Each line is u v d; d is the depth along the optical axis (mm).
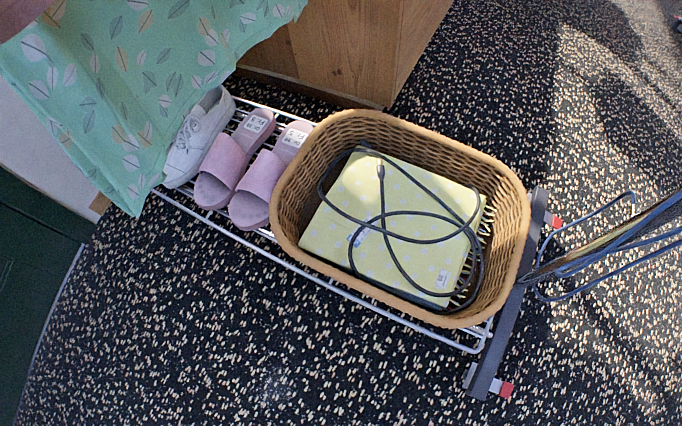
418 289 492
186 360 619
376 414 577
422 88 866
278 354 625
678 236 677
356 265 515
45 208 555
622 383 553
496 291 442
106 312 656
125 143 274
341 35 584
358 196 558
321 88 773
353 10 514
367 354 622
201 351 627
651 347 575
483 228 580
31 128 457
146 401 581
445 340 518
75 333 634
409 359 615
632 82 907
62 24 152
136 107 273
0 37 83
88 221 705
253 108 858
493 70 896
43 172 528
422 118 825
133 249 716
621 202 723
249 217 582
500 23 997
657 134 815
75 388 579
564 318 625
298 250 462
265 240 715
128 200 321
